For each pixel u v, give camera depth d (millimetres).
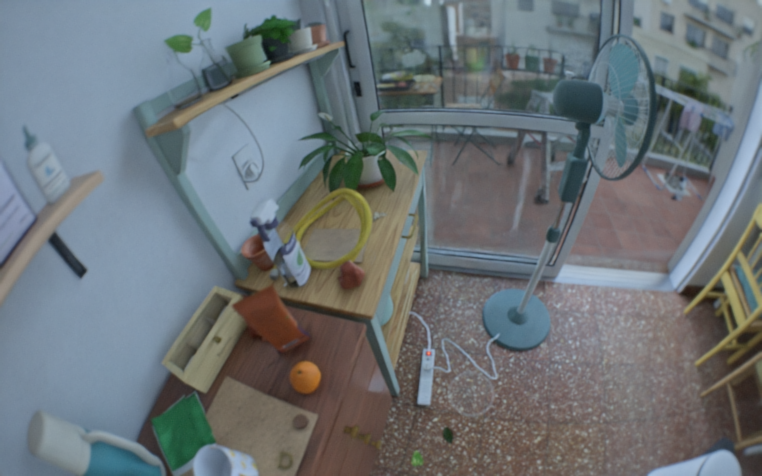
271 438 403
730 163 677
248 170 733
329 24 869
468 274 1604
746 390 506
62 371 259
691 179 1912
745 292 579
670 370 878
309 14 829
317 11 816
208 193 627
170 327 534
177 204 541
